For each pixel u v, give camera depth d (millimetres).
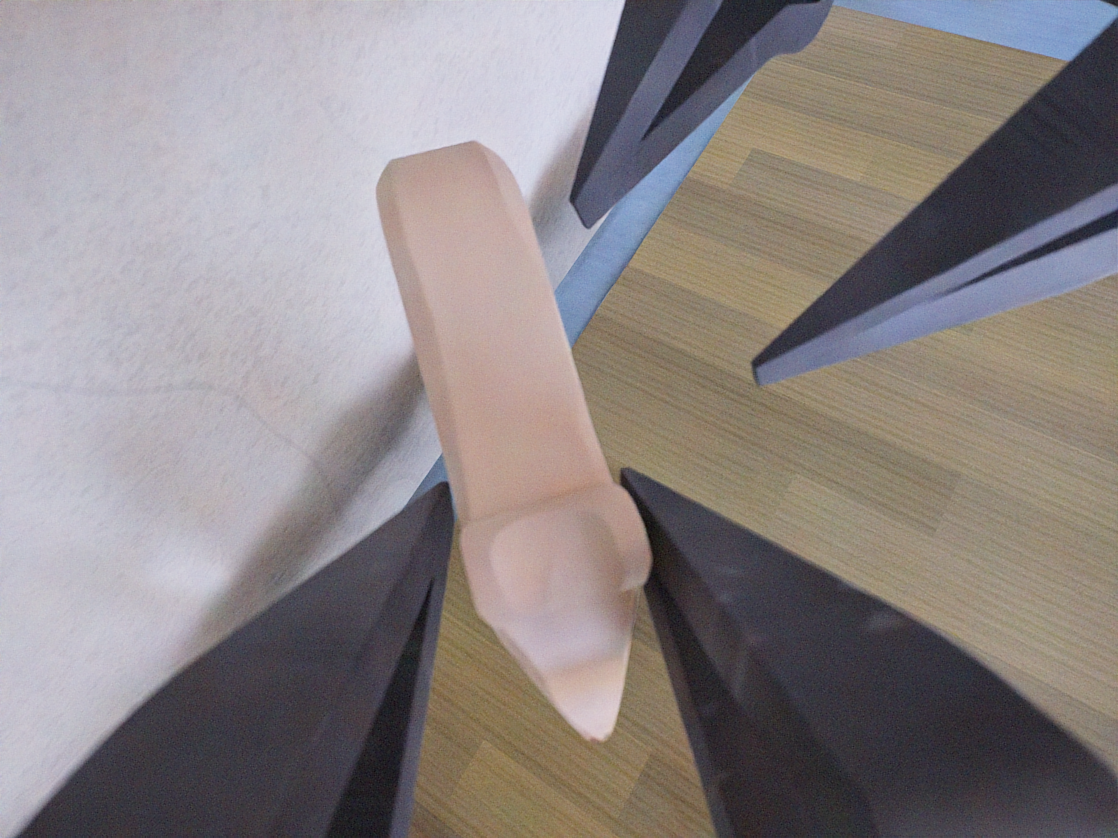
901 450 307
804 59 408
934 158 367
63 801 54
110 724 321
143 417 260
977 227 93
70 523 253
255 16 227
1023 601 276
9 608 248
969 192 93
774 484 309
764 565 84
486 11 322
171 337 254
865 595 76
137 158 215
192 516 305
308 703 65
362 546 95
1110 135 85
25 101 184
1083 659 265
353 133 286
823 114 390
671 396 333
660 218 377
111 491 262
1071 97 87
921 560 287
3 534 233
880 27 410
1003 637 272
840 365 327
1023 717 57
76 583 268
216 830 51
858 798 51
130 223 222
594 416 335
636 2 121
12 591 246
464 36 317
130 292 233
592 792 270
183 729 62
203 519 312
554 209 469
